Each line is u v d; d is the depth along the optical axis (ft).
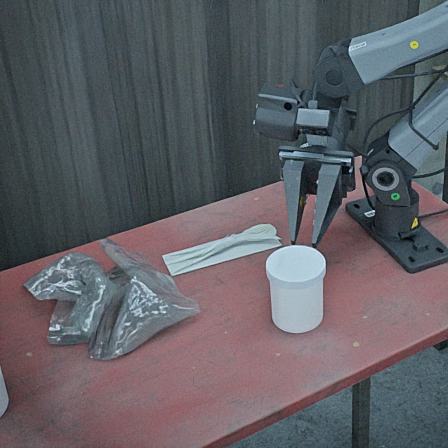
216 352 2.914
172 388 2.751
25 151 3.992
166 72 4.217
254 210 3.833
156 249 3.546
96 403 2.696
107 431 2.581
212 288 3.271
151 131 4.370
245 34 4.439
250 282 3.301
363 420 5.053
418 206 3.503
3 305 3.203
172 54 4.159
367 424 5.095
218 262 3.427
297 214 3.090
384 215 3.479
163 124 4.373
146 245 3.577
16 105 3.866
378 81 5.032
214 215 3.800
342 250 3.499
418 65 5.447
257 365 2.845
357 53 3.129
